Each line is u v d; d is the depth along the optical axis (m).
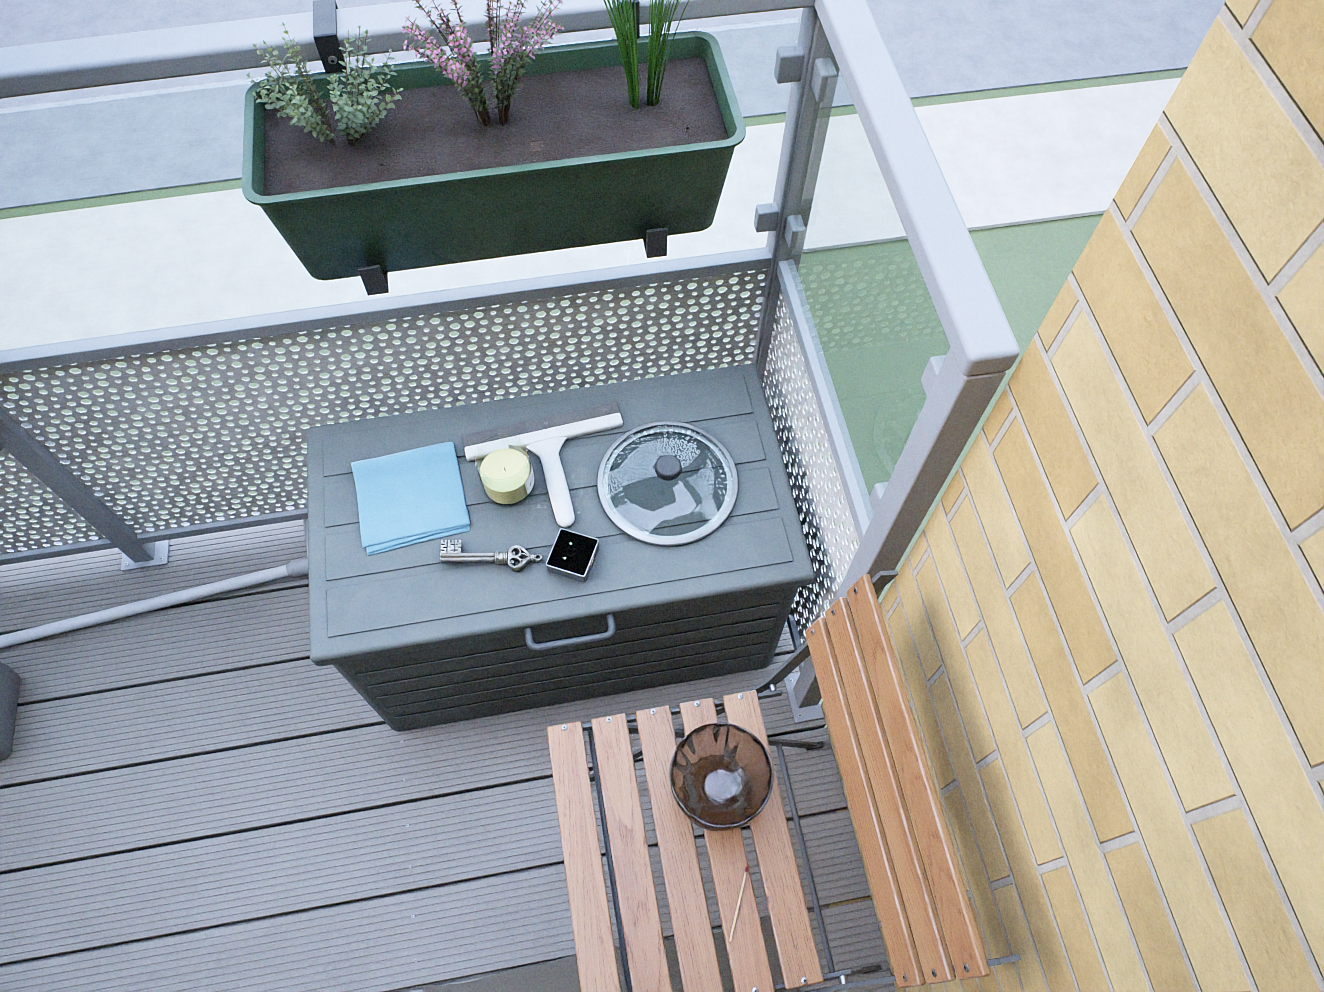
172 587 1.890
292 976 1.575
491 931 1.612
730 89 1.032
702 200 1.077
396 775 1.730
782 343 1.559
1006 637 0.952
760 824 1.257
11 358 1.359
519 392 1.671
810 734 1.774
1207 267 0.585
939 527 1.083
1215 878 0.670
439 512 1.454
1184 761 0.687
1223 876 0.661
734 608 1.499
